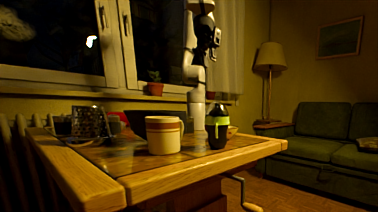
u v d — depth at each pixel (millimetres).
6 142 832
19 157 958
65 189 296
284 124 2120
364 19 1922
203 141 658
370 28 1903
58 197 1097
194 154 482
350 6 1977
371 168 1300
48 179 956
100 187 277
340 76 2136
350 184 1428
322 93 2284
